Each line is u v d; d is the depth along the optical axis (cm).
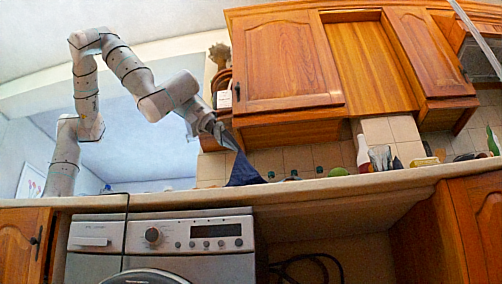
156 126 326.5
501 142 140.3
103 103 285.9
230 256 75.6
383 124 134.7
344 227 118.4
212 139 153.9
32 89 224.6
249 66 148.2
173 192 86.7
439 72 130.9
